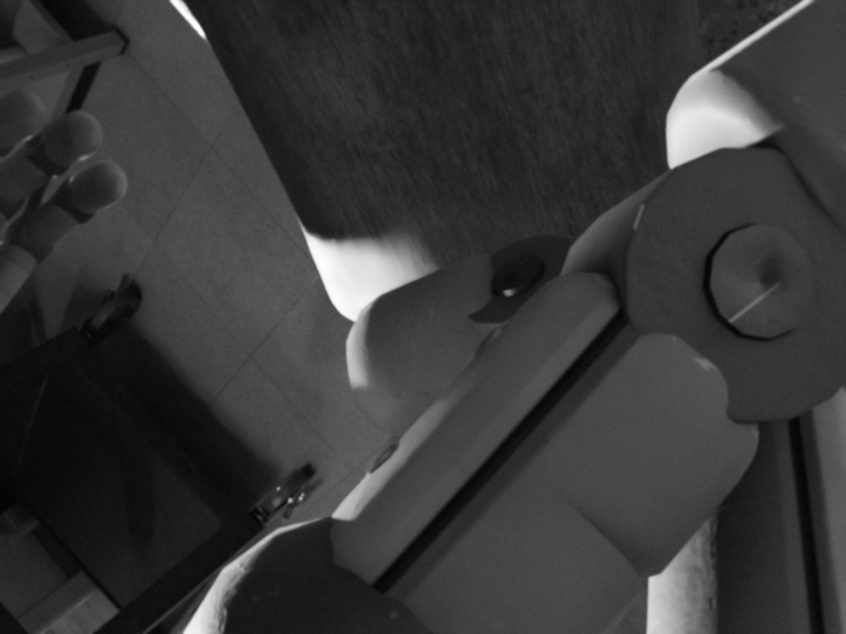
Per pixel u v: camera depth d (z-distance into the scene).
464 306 0.086
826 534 0.053
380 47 0.186
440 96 0.189
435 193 0.200
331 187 0.212
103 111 1.818
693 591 0.053
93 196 0.303
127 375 2.169
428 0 0.180
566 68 0.187
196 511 1.891
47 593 2.631
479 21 0.181
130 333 2.089
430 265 0.208
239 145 1.662
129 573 2.182
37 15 1.619
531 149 0.192
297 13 0.188
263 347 1.863
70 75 1.648
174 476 1.877
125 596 2.251
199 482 1.870
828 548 0.052
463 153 0.194
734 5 0.263
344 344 1.738
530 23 0.182
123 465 1.969
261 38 0.197
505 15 0.181
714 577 0.053
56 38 1.617
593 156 0.193
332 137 0.202
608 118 0.193
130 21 1.673
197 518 1.901
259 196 1.690
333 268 0.229
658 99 0.200
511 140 0.192
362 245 0.215
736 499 0.056
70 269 2.111
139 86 1.733
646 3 0.194
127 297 1.952
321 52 0.191
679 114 0.055
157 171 1.807
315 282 1.708
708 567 0.054
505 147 0.192
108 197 0.303
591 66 0.189
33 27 1.639
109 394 1.883
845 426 0.061
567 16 0.184
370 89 0.192
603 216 0.059
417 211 0.203
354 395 0.092
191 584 1.735
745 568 0.052
